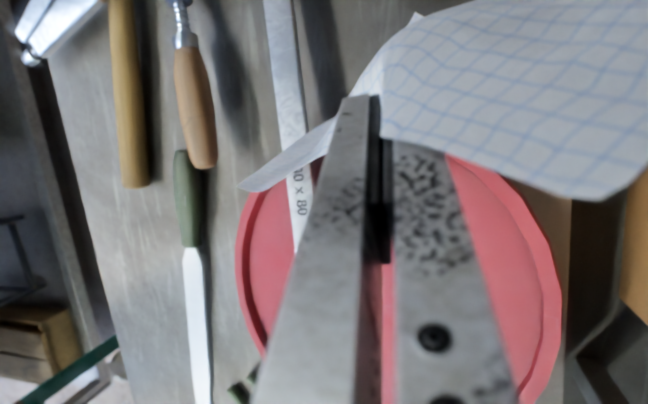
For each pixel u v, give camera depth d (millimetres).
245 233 407
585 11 67
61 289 1544
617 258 319
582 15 67
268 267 411
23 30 391
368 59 332
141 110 403
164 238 467
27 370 1542
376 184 68
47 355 1475
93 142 456
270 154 389
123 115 394
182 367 528
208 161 359
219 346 493
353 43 332
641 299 287
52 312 1541
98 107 438
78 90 440
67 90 445
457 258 52
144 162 422
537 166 54
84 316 1564
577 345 351
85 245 1761
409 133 70
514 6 77
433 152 66
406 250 55
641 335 331
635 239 291
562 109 58
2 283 1659
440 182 61
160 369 544
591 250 323
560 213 270
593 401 310
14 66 1272
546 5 74
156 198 452
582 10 68
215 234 441
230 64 373
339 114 82
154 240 473
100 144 454
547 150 55
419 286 51
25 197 1444
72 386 2147
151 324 521
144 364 552
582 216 317
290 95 323
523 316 275
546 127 57
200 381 513
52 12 368
